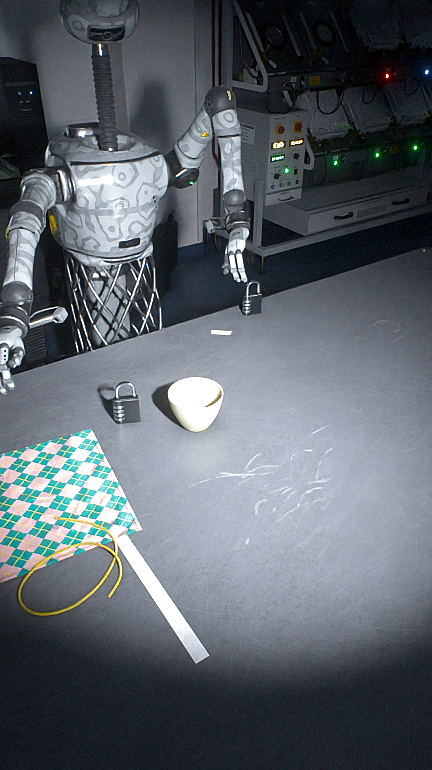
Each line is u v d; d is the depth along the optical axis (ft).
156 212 4.952
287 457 3.260
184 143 4.700
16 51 9.913
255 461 3.231
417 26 12.268
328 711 2.112
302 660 2.271
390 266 5.563
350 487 3.065
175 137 11.437
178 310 10.908
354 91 12.443
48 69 10.321
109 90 4.397
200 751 2.000
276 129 10.937
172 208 12.153
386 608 2.465
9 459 3.226
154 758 1.981
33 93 8.867
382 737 2.042
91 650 2.300
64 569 2.620
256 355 4.181
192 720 2.083
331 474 3.147
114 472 3.150
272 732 2.052
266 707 2.122
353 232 14.532
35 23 9.883
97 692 2.164
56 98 10.618
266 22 10.834
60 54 10.320
